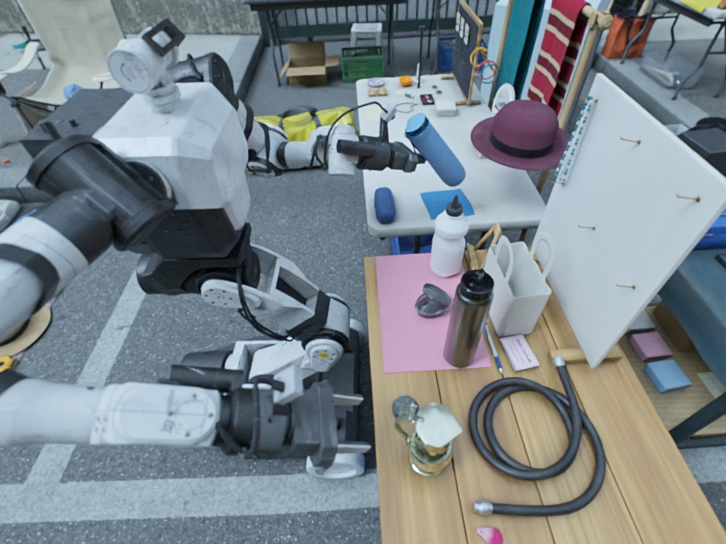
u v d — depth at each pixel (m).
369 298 1.048
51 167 0.505
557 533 0.680
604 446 0.775
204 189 0.678
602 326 0.819
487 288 0.710
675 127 2.794
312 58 3.851
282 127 2.555
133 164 0.613
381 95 1.894
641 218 0.686
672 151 0.609
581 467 0.750
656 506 0.703
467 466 0.758
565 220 0.941
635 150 0.690
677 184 0.603
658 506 0.703
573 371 0.886
